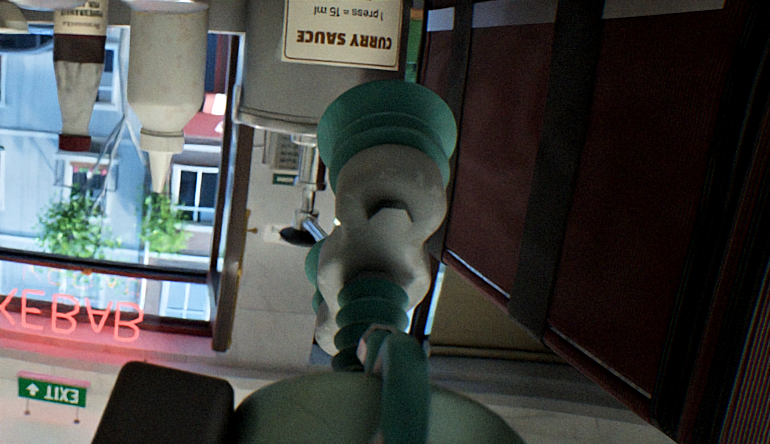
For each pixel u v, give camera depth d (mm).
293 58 429
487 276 377
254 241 2324
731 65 210
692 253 220
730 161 210
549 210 309
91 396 2536
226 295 1872
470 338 2331
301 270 2297
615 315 256
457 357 2324
